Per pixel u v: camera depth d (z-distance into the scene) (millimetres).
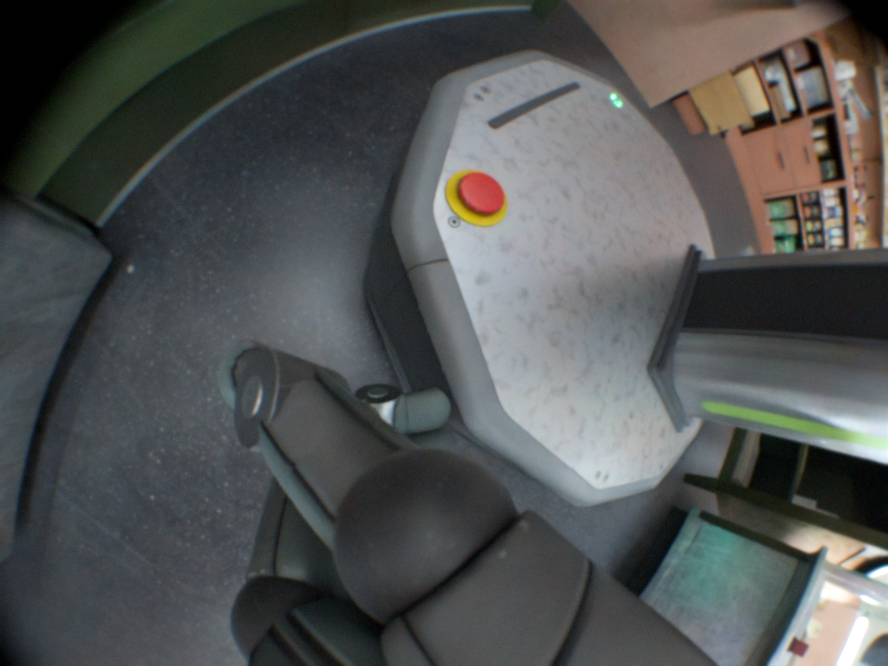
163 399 234
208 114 154
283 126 226
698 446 1036
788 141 773
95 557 163
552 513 618
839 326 121
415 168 139
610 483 278
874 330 92
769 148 923
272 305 301
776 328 177
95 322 152
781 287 182
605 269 226
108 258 126
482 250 170
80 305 115
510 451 213
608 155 210
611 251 227
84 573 145
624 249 236
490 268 175
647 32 345
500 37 319
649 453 311
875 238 822
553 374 214
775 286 189
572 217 199
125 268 164
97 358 162
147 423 222
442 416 106
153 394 224
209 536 287
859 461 511
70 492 142
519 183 171
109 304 161
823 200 877
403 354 282
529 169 172
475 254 168
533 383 207
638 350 266
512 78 144
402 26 230
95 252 105
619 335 247
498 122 150
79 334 138
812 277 152
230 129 185
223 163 201
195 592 270
